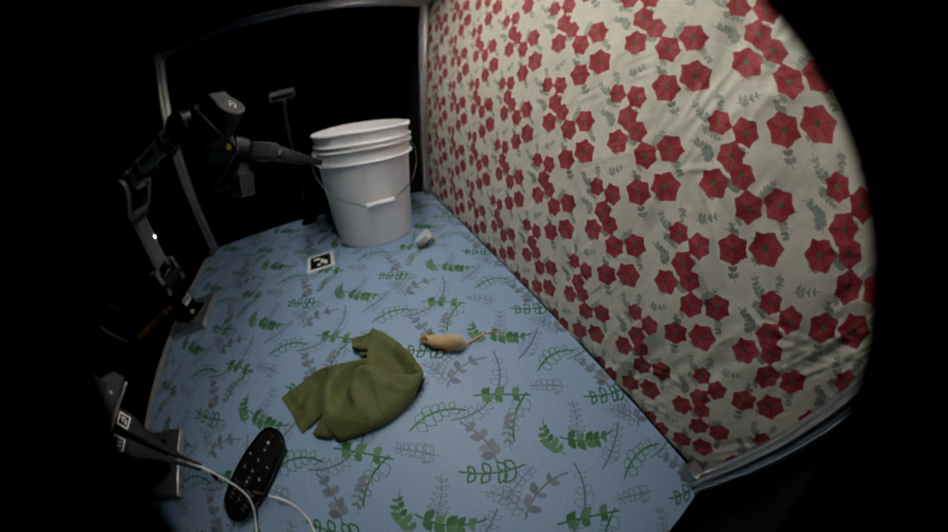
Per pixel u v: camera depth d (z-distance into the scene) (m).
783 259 0.146
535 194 0.508
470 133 0.662
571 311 0.504
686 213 0.249
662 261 0.300
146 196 0.244
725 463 0.206
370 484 0.278
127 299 1.320
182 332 0.389
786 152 0.113
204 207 3.504
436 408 0.390
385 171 0.629
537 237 0.545
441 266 0.688
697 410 0.270
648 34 0.184
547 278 0.556
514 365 0.464
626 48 0.222
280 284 0.593
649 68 0.210
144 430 0.096
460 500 0.275
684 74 0.177
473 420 0.377
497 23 0.397
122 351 0.849
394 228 0.759
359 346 0.451
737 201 0.182
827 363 0.094
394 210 0.724
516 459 0.327
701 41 0.137
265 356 0.417
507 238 0.656
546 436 0.356
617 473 0.295
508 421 0.377
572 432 0.359
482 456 0.330
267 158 0.327
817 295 0.109
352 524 0.224
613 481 0.285
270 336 0.459
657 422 0.346
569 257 0.476
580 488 0.284
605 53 0.253
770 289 0.166
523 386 0.429
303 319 0.509
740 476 0.164
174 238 2.509
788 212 0.131
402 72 1.294
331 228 0.837
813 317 0.115
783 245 0.144
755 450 0.163
